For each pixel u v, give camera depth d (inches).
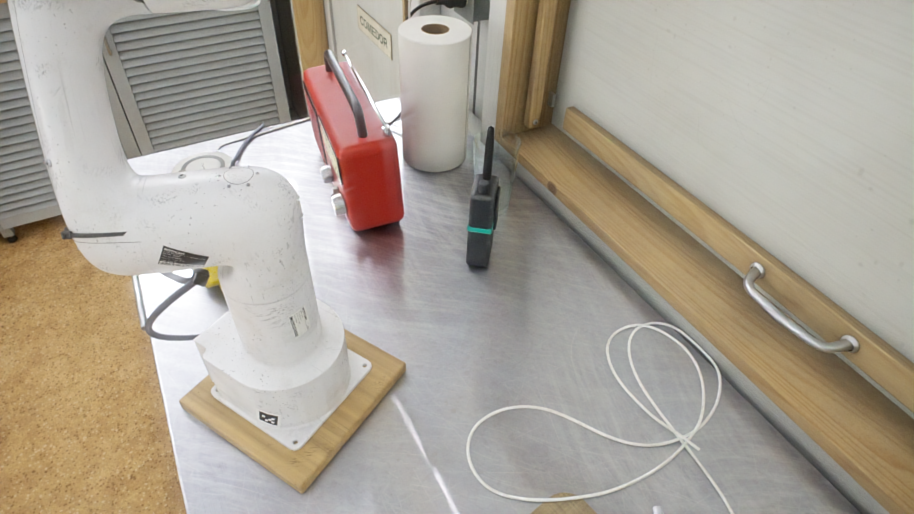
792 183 25.32
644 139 32.66
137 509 55.45
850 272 24.17
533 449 23.95
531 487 22.74
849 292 24.49
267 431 23.18
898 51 19.97
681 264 30.33
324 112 32.16
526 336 28.37
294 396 21.95
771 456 24.06
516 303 29.95
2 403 63.15
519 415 25.11
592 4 32.90
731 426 25.07
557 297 30.38
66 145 15.61
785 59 23.80
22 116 71.82
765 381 25.06
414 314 29.13
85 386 65.31
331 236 33.21
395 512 21.80
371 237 33.28
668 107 30.34
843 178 23.20
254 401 22.20
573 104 37.37
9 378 65.57
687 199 30.41
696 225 30.36
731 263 29.05
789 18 23.09
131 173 17.46
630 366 27.27
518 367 26.98
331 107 32.39
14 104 70.33
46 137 15.50
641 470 23.42
